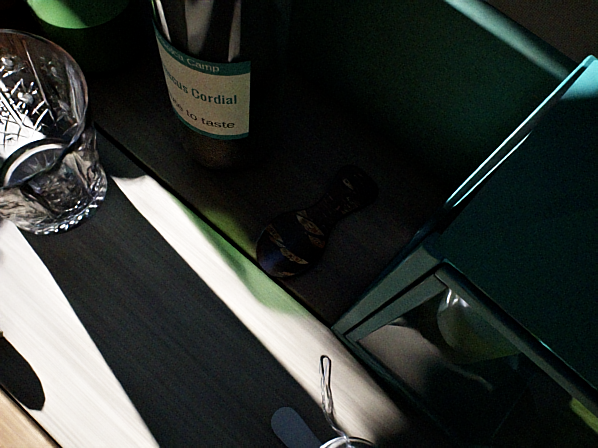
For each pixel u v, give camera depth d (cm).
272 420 28.3
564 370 14.4
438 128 31.7
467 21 24.6
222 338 29.9
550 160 15.2
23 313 29.2
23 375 28.0
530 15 50.1
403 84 30.9
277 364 29.7
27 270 30.1
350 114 36.9
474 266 14.7
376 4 27.7
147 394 28.3
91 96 35.1
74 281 30.2
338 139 36.0
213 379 29.0
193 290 30.8
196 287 30.9
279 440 28.1
